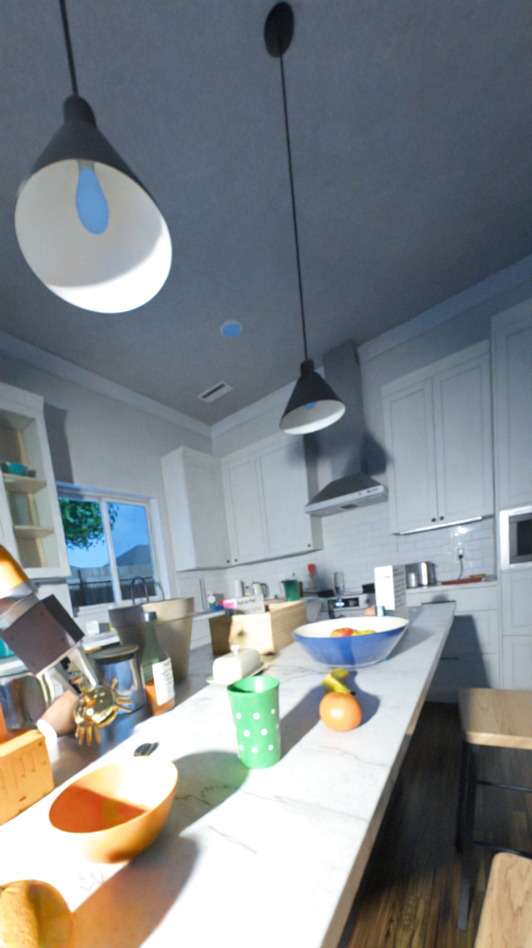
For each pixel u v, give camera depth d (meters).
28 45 1.245
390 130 1.646
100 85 1.366
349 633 0.915
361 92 1.499
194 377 3.322
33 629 0.560
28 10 1.173
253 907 0.264
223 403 3.871
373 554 3.526
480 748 2.157
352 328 2.969
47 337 2.575
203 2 1.209
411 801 1.777
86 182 0.604
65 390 2.901
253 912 0.260
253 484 3.861
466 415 2.660
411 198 1.971
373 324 2.959
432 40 1.378
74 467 2.949
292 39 1.322
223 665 0.861
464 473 2.727
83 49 1.272
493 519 2.841
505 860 0.594
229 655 0.903
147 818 0.303
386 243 2.226
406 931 1.160
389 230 2.141
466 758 1.375
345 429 3.250
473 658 2.660
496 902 0.526
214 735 0.583
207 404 3.842
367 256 2.299
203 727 0.624
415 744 2.315
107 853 0.300
